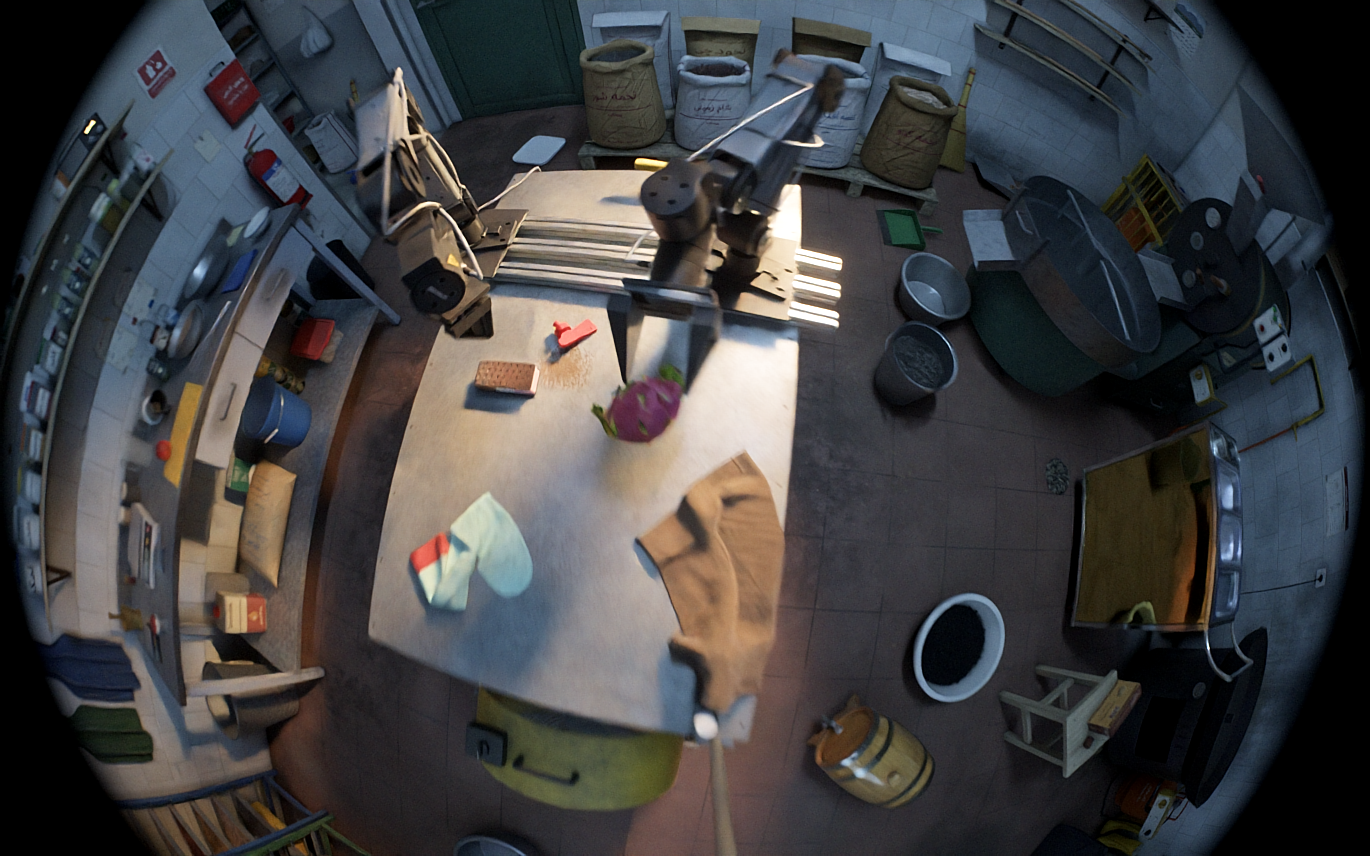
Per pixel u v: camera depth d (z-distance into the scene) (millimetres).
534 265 762
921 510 1394
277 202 1117
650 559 617
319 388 1425
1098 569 1059
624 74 1416
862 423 1501
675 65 1863
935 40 1301
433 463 682
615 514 648
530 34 1648
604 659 580
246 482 1211
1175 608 596
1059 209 1238
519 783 639
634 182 862
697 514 615
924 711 1161
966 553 1333
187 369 747
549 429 693
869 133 1622
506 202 866
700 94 1486
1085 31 717
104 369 433
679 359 722
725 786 386
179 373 749
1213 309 665
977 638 1190
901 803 811
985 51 1223
